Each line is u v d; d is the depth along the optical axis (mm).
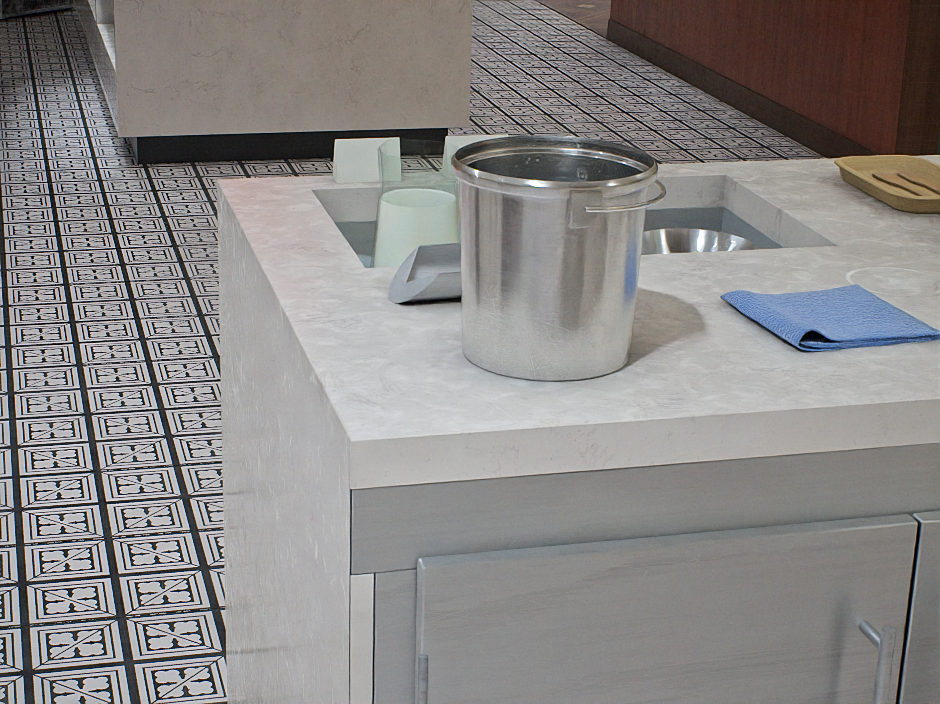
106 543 3177
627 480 1419
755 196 2088
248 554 1991
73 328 4260
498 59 7722
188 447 3598
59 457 3531
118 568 3086
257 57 5725
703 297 1703
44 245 4897
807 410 1440
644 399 1444
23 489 3382
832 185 2132
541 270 1440
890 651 1455
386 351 1534
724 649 1471
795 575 1465
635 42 7941
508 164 1556
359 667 1413
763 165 2217
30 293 4499
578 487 1410
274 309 1687
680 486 1433
